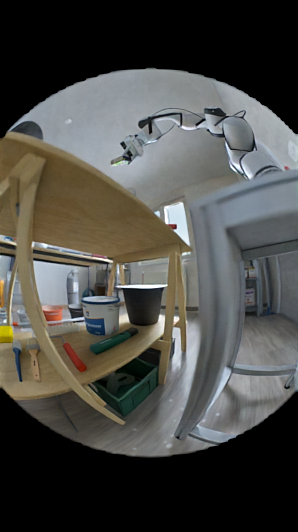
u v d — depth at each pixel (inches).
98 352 11.28
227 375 8.89
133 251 29.27
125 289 24.45
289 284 21.86
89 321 17.13
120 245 23.91
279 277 29.88
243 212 3.49
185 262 72.95
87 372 7.23
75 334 15.62
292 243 6.71
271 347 12.39
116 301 20.01
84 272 95.55
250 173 6.47
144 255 27.82
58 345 10.49
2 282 27.98
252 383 6.29
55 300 67.78
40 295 57.49
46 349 3.46
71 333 15.58
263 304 40.63
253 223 3.40
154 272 80.61
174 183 76.62
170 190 85.28
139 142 15.98
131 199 9.84
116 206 10.72
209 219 4.80
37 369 3.82
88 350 11.72
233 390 7.21
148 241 22.10
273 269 35.96
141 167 60.90
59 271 74.77
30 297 3.64
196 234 5.30
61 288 74.31
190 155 48.49
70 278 61.30
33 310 3.62
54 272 70.81
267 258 41.21
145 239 20.96
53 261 41.79
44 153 2.67
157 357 18.36
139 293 23.51
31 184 3.29
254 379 6.92
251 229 3.96
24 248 3.59
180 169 61.75
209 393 2.84
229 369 10.05
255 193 2.89
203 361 3.93
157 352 25.99
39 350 7.06
